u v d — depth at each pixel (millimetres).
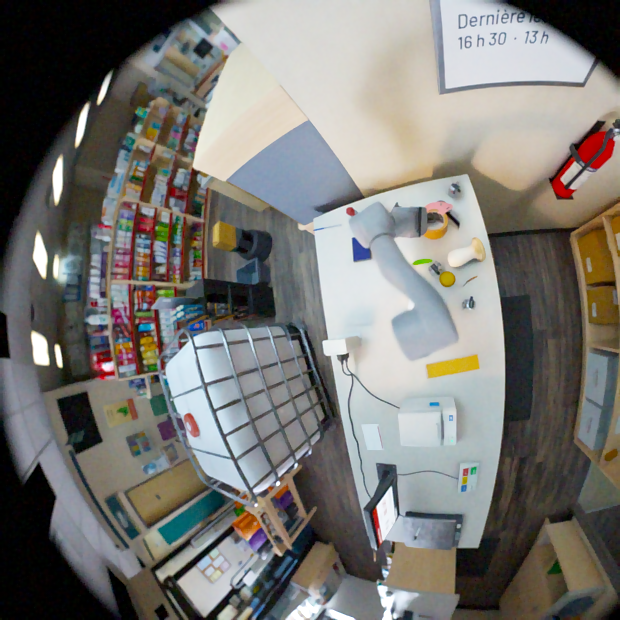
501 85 194
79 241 2022
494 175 571
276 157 443
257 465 1018
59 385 1551
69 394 1289
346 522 2207
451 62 168
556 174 463
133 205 1335
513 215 888
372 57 177
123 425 2121
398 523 835
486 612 1381
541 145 351
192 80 1579
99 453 1548
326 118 336
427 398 691
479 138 395
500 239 1232
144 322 1686
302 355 1765
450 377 671
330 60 178
